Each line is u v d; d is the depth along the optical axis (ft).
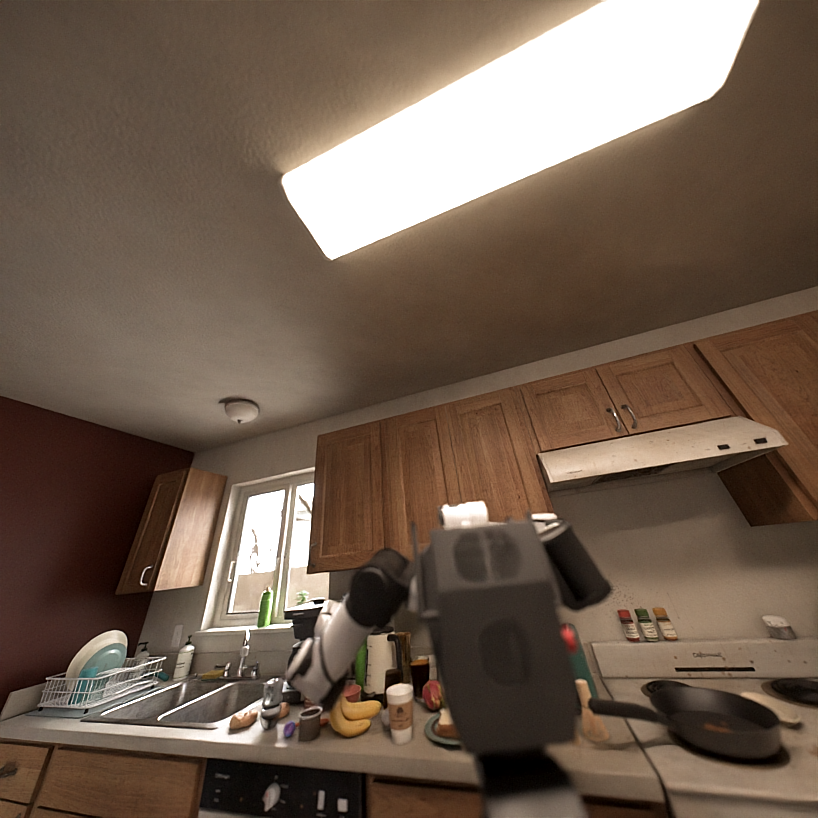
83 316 4.058
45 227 3.046
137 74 2.202
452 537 1.754
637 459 3.503
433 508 4.419
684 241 3.923
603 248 3.899
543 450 4.243
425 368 5.952
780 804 1.846
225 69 2.222
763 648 3.304
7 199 2.804
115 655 5.258
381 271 3.883
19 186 2.726
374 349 5.274
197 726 3.505
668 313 5.178
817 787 1.857
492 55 2.289
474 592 1.569
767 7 2.209
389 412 6.829
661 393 4.046
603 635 3.944
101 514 6.330
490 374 6.351
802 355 3.684
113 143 2.527
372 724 3.157
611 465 3.568
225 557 6.882
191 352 4.891
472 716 1.358
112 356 4.796
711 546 3.968
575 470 3.679
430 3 2.047
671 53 2.203
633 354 5.482
